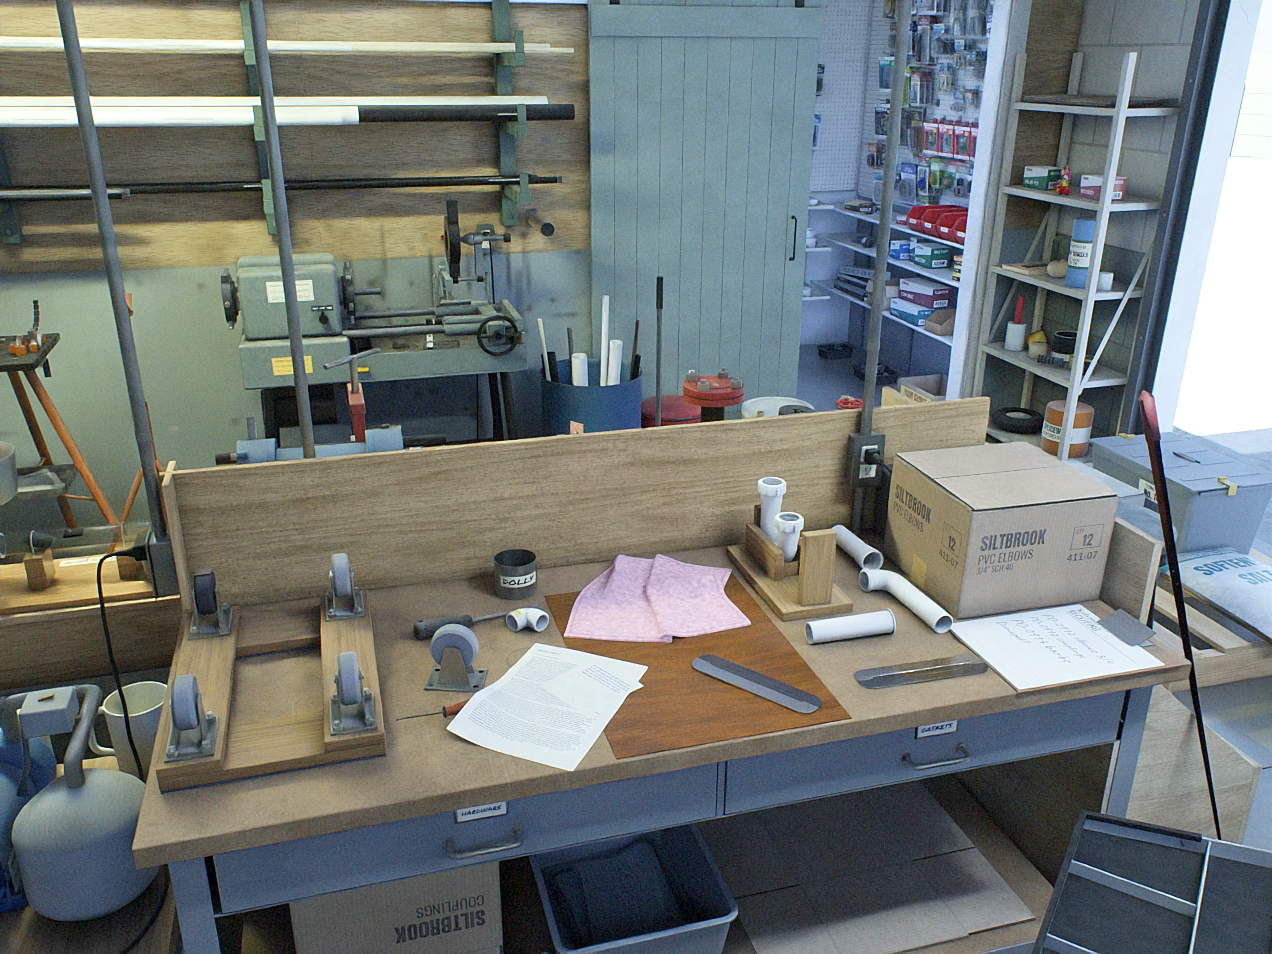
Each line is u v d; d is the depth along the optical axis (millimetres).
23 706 1717
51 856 1619
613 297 4524
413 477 1971
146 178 3924
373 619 1919
